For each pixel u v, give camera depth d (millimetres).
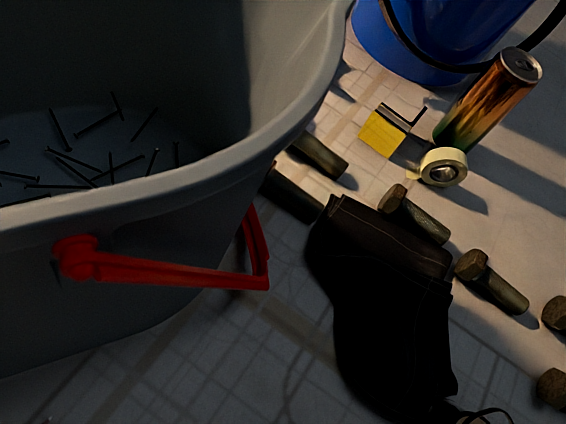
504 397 444
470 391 438
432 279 460
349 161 542
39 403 341
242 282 316
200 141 481
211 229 251
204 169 169
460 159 514
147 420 355
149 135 482
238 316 415
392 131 525
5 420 330
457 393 434
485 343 469
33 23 375
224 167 172
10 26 369
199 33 384
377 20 610
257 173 236
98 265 164
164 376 374
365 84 618
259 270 394
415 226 500
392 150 544
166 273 214
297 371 405
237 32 354
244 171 182
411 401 398
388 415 392
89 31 401
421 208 535
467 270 475
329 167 507
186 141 490
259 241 419
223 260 438
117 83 457
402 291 450
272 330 417
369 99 605
